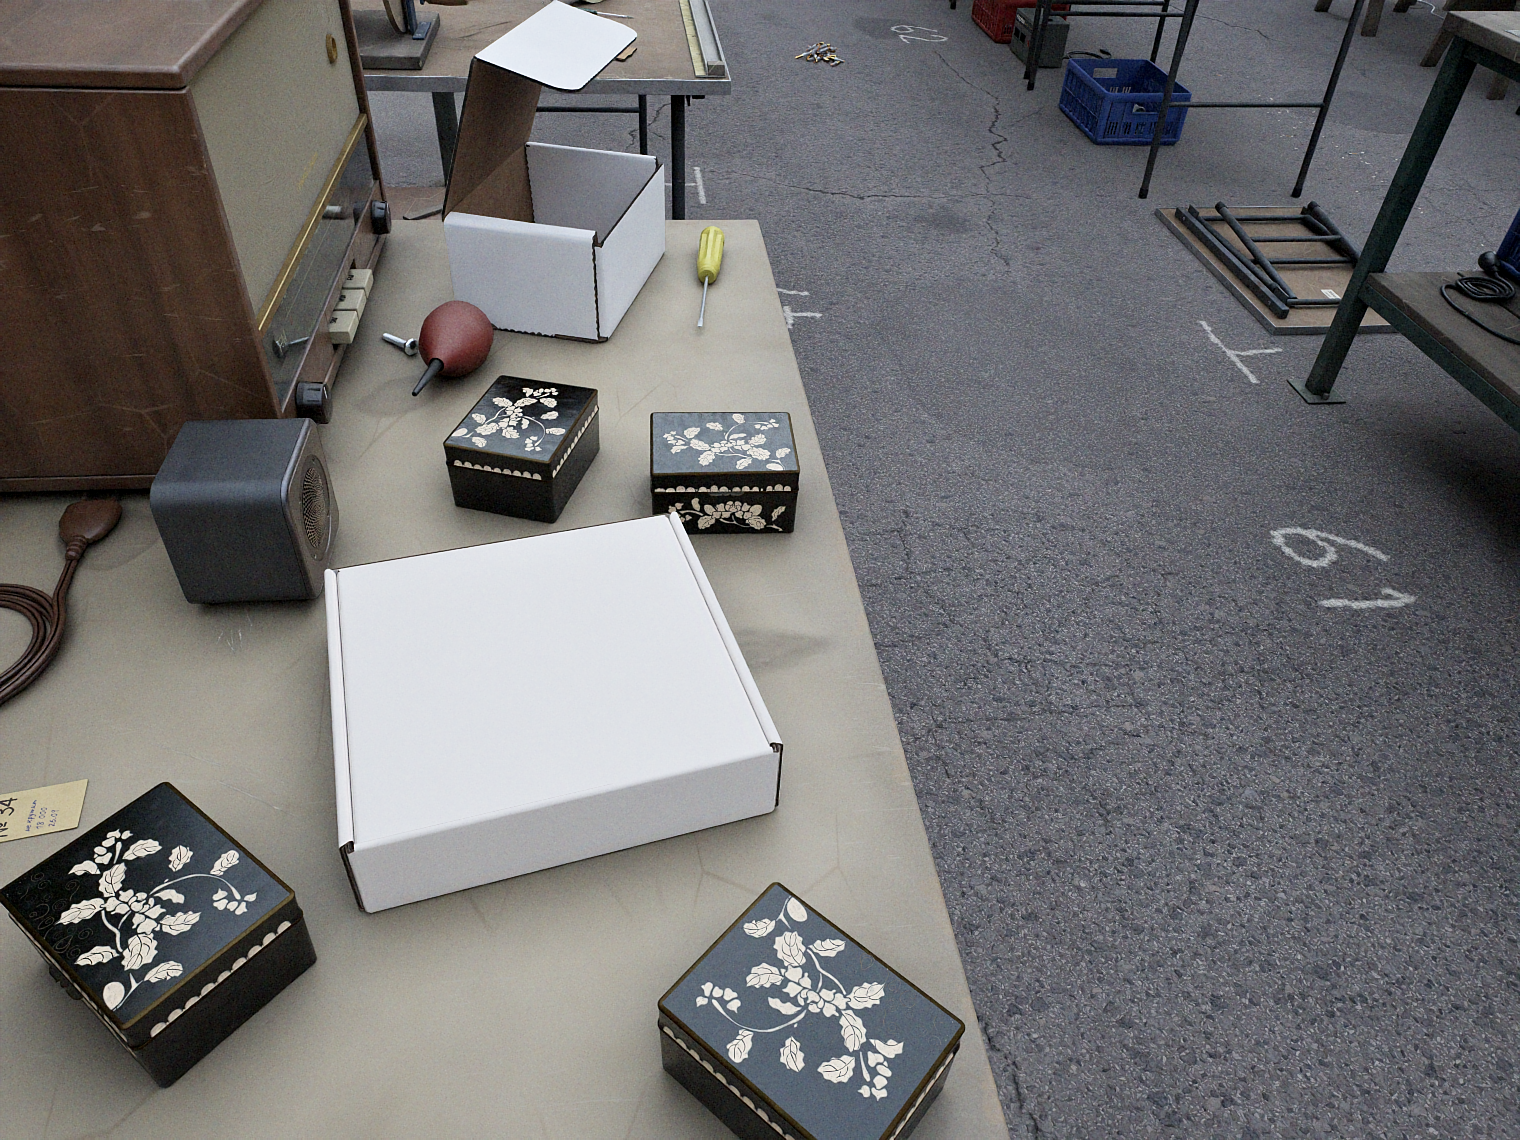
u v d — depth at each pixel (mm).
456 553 659
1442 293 2191
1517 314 2143
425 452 831
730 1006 445
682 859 561
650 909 538
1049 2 3940
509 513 772
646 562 660
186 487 629
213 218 647
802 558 752
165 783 519
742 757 547
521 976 508
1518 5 4120
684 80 1615
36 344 686
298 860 552
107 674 644
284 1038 482
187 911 468
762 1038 435
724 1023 439
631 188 1082
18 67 587
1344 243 2972
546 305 955
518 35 900
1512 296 2171
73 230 644
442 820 510
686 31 1802
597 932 527
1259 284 2807
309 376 819
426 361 883
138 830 499
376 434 847
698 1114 464
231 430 674
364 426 855
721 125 3713
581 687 579
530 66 859
